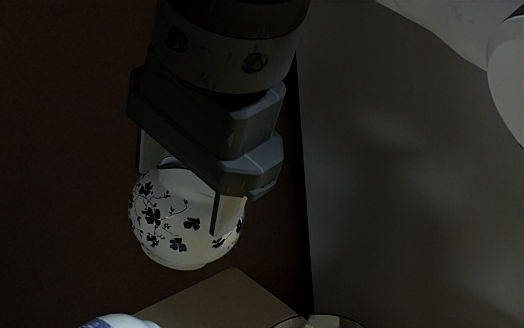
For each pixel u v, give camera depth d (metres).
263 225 1.232
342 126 1.076
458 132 0.918
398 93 0.972
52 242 1.048
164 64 0.563
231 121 0.574
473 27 0.373
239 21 0.521
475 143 0.904
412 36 0.923
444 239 0.996
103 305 1.123
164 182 0.684
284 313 0.812
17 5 0.922
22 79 0.955
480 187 0.920
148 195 0.686
